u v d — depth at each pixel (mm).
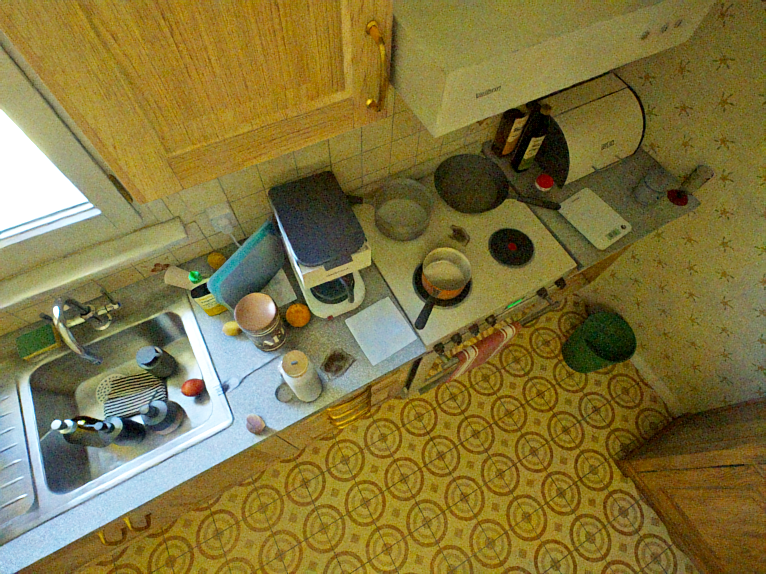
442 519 1790
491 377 2085
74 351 971
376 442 1920
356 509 1792
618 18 645
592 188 1503
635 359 2119
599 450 1949
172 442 1049
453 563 1719
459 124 663
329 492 1817
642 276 1875
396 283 1298
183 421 1236
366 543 1737
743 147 1311
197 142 606
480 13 626
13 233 940
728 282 1537
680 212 1471
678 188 1522
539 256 1368
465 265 1271
